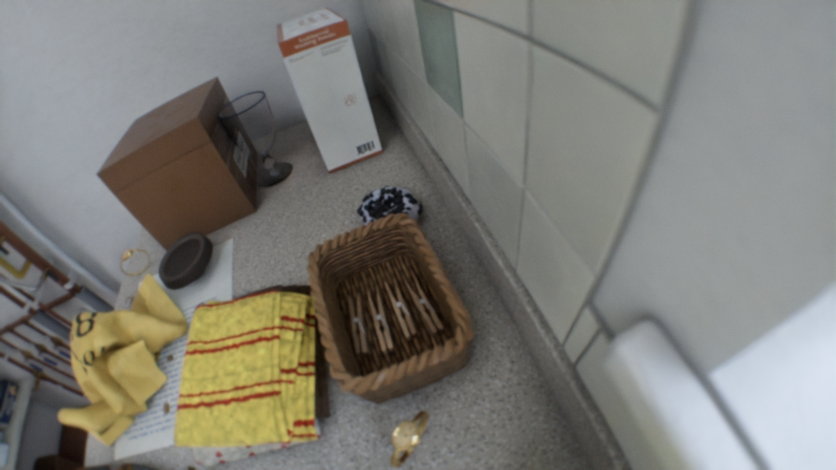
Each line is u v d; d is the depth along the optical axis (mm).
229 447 252
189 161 397
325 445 269
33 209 513
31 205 505
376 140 536
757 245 76
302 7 529
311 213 483
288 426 250
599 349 186
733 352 93
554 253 210
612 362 134
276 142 653
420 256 353
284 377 279
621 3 85
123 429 273
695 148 89
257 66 577
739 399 97
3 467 568
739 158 74
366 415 286
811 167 53
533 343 287
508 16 152
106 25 384
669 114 95
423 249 321
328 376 316
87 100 450
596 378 200
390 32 422
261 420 249
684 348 120
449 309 301
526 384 287
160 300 384
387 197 437
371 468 253
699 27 69
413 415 282
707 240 96
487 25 176
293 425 254
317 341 336
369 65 668
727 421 99
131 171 360
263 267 426
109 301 805
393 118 634
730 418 97
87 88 436
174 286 381
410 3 290
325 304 302
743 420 91
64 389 995
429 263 317
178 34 464
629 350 126
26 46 314
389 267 389
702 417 99
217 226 489
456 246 406
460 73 249
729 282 90
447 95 301
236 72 567
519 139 201
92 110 468
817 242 56
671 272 119
